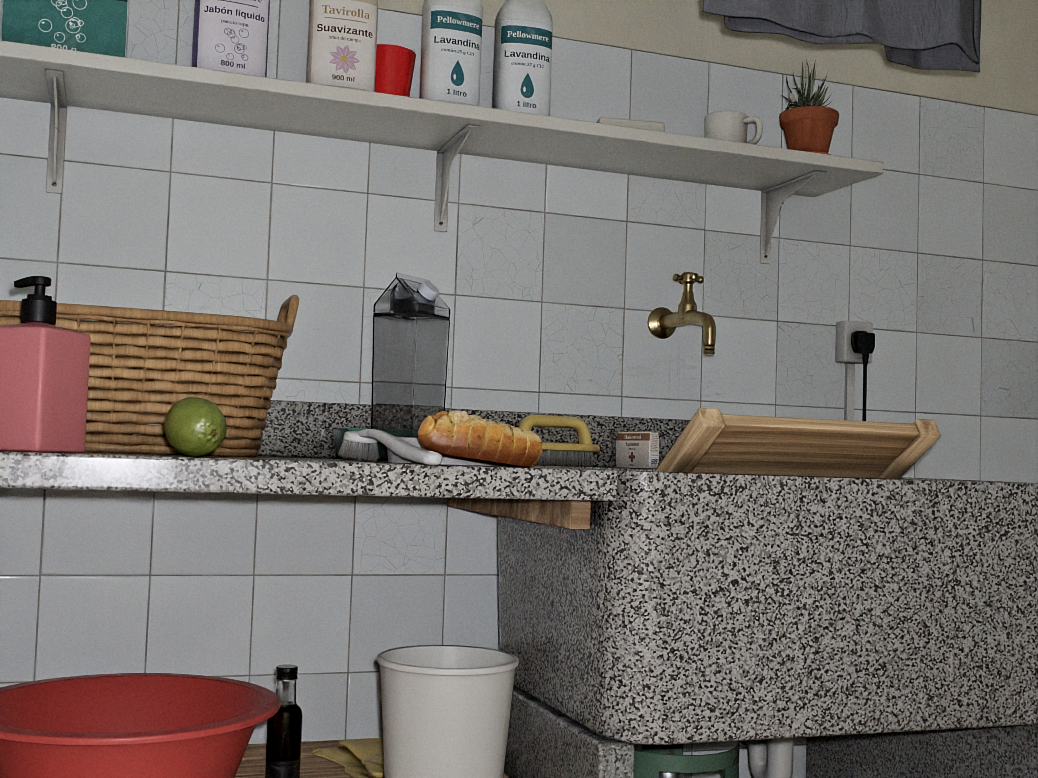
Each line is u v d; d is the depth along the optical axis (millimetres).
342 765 1612
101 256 1709
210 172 1766
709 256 2045
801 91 2121
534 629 1580
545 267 1941
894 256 2175
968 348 2222
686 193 2034
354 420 1791
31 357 1171
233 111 1700
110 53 1595
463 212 1897
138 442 1391
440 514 1864
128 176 1726
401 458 1371
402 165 1866
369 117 1707
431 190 1880
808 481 1408
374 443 1436
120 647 1696
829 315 2122
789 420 1372
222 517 1751
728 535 1372
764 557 1388
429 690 1325
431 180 1881
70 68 1530
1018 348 2262
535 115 1729
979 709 1492
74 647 1675
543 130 1744
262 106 1670
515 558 1656
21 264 1673
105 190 1715
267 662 1764
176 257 1744
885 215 2171
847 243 2141
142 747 1233
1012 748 1592
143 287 1727
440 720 1325
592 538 1396
